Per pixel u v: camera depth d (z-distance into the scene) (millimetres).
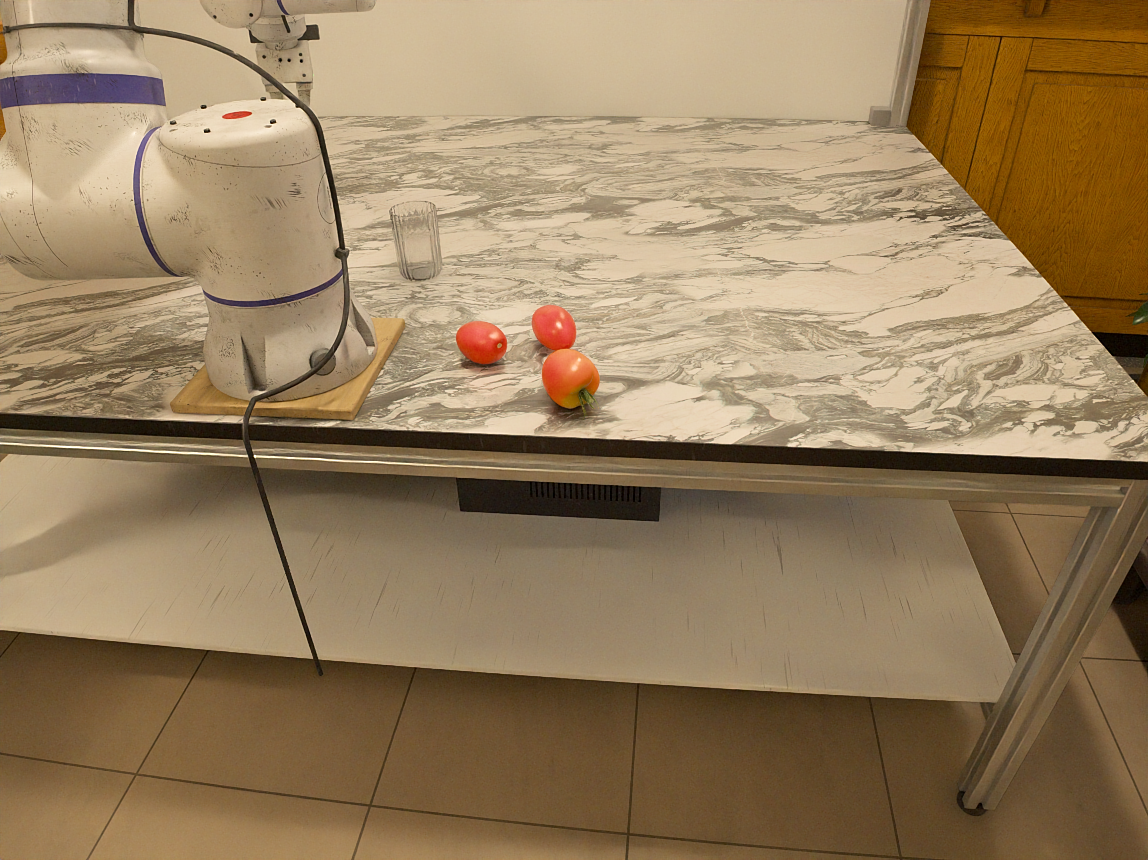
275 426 870
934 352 971
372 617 1251
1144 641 1463
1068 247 2108
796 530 1396
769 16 1736
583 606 1263
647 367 952
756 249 1233
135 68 779
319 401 879
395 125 1870
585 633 1219
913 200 1406
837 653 1177
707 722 1354
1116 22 1782
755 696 1394
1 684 1427
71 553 1375
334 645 1206
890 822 1199
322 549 1377
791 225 1313
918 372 933
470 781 1272
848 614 1238
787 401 888
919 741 1311
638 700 1393
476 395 908
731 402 888
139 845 1183
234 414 882
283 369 861
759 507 1448
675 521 1422
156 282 1179
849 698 1385
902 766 1275
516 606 1266
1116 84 1868
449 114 1929
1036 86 1891
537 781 1271
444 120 1896
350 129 1852
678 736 1333
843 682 1135
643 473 874
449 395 909
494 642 1208
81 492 1513
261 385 887
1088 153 1963
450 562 1348
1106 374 924
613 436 840
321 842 1190
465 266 1198
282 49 1371
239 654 1485
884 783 1252
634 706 1383
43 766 1291
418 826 1211
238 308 836
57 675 1445
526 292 1122
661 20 1763
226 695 1410
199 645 1210
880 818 1205
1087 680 1397
